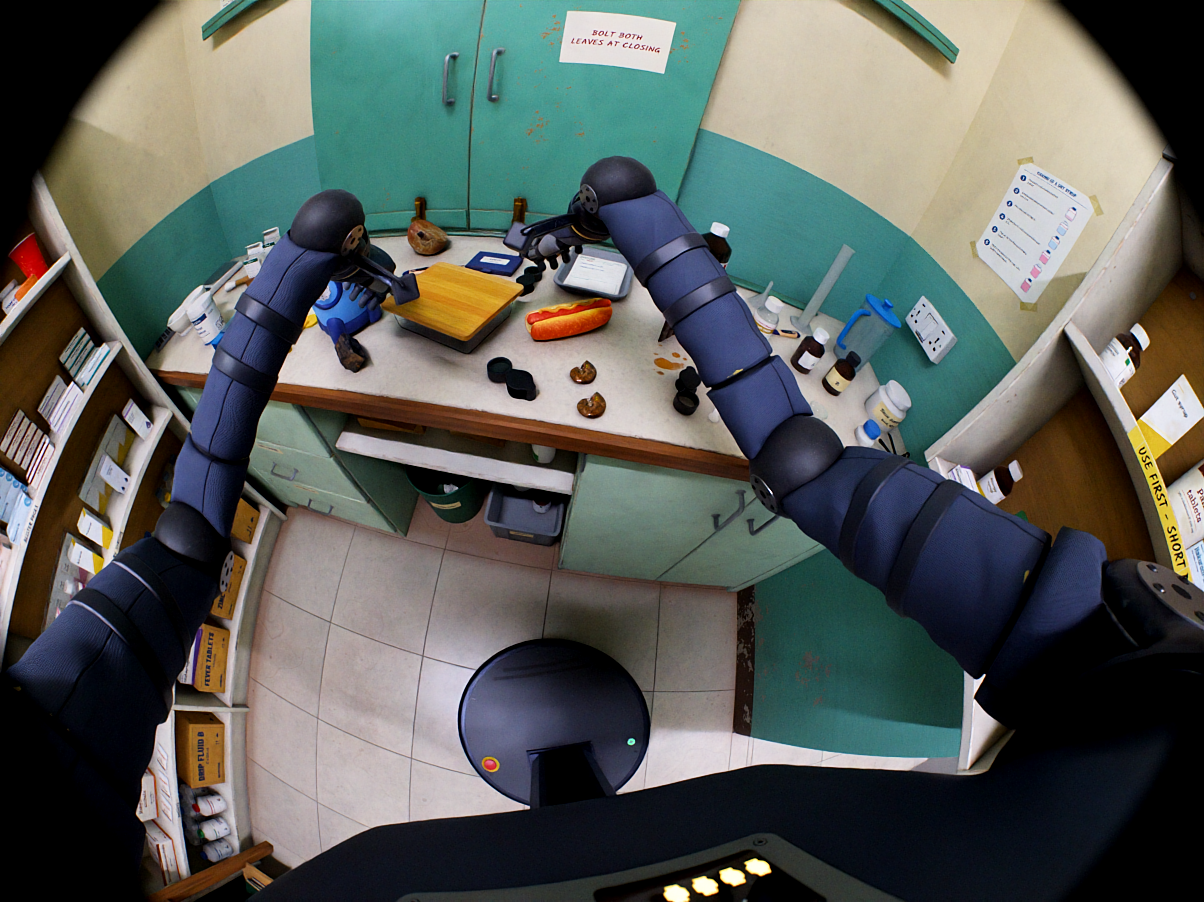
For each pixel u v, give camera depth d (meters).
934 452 0.380
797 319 0.783
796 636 0.901
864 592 0.686
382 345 0.508
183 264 0.393
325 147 0.426
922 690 0.410
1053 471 0.234
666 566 1.061
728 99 0.428
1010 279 0.290
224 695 0.537
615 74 0.392
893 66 0.204
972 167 0.275
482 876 0.052
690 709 1.076
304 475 0.804
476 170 0.581
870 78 0.262
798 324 0.770
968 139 0.240
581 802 0.113
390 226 0.673
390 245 0.678
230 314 0.492
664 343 0.616
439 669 1.002
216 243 0.511
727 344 0.274
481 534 1.280
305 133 0.380
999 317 0.344
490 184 0.616
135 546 0.071
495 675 0.827
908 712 0.418
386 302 0.477
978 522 0.114
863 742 0.493
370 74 0.297
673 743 1.001
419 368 0.496
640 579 1.306
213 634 0.582
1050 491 0.237
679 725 1.040
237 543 0.860
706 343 0.282
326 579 1.043
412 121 0.442
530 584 1.225
